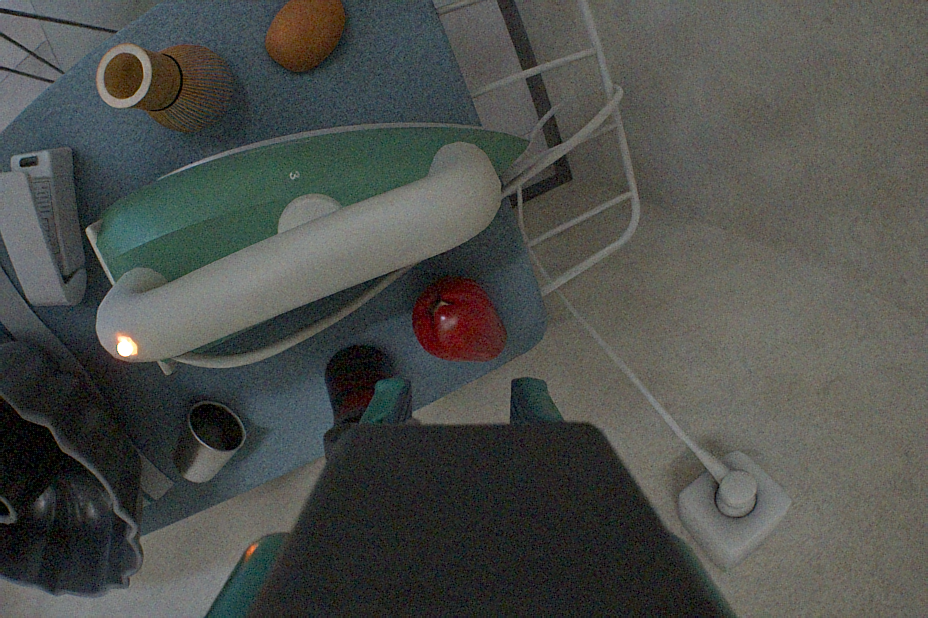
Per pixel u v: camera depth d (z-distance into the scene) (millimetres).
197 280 138
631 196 364
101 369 263
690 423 424
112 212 186
